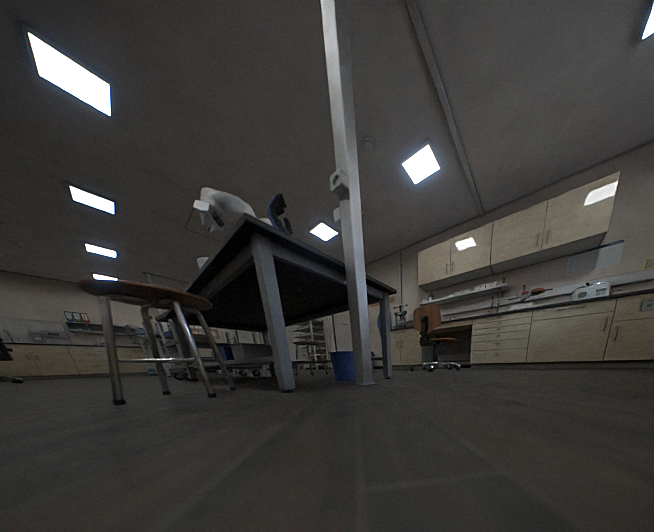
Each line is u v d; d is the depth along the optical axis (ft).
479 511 0.491
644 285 6.520
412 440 0.952
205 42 3.827
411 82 4.459
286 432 1.123
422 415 1.394
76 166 6.054
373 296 4.084
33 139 5.324
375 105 4.837
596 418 1.206
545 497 0.534
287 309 5.346
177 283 14.484
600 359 6.118
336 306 5.208
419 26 3.682
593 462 0.704
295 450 0.880
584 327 6.155
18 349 11.680
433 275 9.367
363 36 3.813
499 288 8.396
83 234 9.045
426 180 6.876
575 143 5.833
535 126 5.376
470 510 0.496
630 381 2.904
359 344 3.311
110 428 1.308
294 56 4.034
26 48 3.833
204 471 0.723
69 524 0.490
